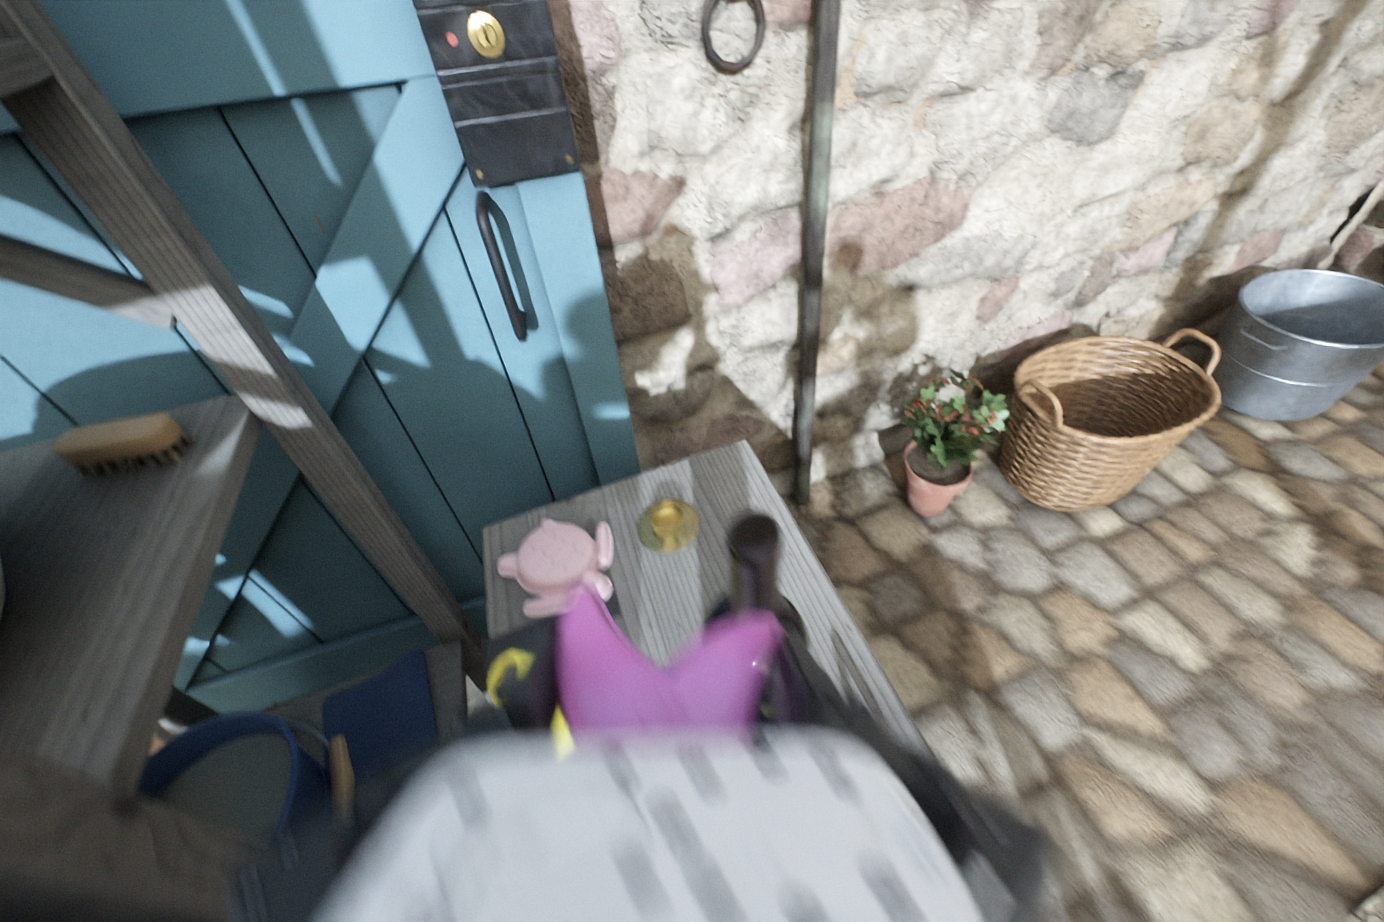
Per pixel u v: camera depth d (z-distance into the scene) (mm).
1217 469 1322
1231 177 1289
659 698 161
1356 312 1441
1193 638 1038
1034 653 1036
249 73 459
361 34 465
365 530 659
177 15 425
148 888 264
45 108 356
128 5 414
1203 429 1419
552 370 751
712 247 887
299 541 801
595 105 685
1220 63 1047
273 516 742
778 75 742
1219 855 812
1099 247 1253
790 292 978
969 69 848
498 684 530
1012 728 944
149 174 412
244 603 843
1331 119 1285
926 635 1065
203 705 782
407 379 693
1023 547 1192
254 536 753
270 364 506
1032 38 863
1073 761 907
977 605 1108
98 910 253
